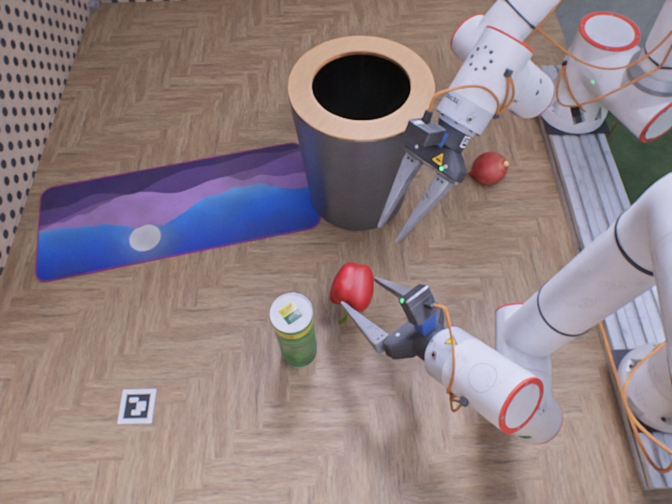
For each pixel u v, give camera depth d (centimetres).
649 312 97.3
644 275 53.1
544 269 106.7
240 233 111.9
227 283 106.1
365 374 96.5
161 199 116.6
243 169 120.5
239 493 86.8
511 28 85.6
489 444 90.0
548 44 140.4
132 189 118.1
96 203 116.4
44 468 89.1
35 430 92.2
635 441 88.3
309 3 150.4
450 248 109.4
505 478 87.3
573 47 107.3
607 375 95.7
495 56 75.0
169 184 118.7
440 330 75.9
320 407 93.6
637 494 85.7
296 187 117.7
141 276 107.2
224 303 104.0
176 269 107.9
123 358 98.6
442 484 87.0
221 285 105.9
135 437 91.4
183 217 114.2
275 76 135.7
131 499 86.5
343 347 99.1
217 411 93.5
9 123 111.7
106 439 91.3
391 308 102.9
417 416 92.6
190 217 114.1
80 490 87.3
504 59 74.9
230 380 96.3
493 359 67.9
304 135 90.9
